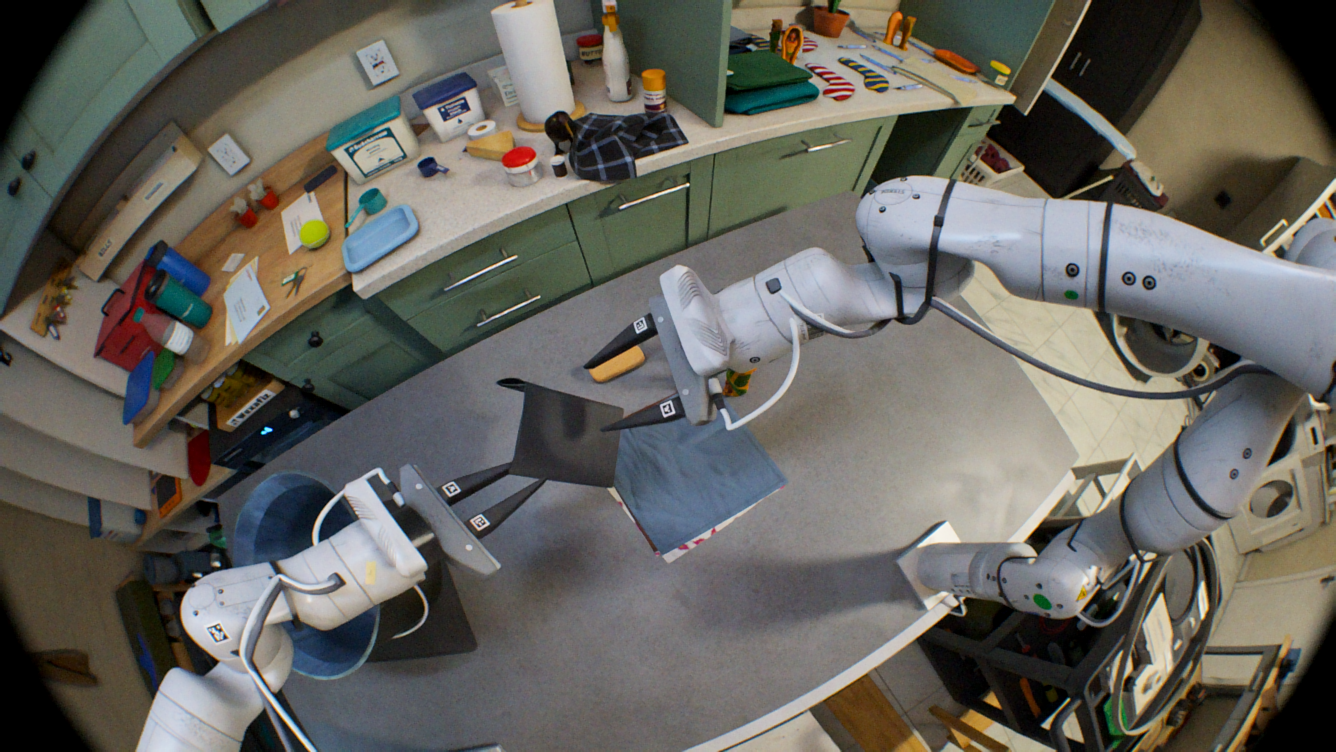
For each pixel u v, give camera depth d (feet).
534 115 2.305
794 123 2.415
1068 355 4.892
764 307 0.953
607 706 1.641
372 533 0.755
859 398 2.300
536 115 2.304
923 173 4.320
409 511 0.964
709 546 1.999
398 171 2.329
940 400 2.280
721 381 2.359
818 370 2.375
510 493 2.118
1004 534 1.920
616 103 2.515
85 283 1.124
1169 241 0.322
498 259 2.461
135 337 1.509
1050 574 0.931
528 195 2.120
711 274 2.656
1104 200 5.254
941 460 2.132
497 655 1.747
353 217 1.994
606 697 1.664
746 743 2.314
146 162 1.167
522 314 3.115
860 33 3.316
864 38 3.318
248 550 1.284
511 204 2.096
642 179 2.448
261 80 1.502
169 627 2.413
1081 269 0.478
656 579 1.935
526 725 1.570
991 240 0.596
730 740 1.547
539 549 1.997
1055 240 0.502
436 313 2.572
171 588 2.827
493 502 2.097
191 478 2.797
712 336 0.901
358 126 1.934
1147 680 0.994
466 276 2.436
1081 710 1.050
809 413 2.272
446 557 0.987
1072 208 0.477
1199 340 3.086
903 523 2.001
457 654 1.735
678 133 2.317
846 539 1.985
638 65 2.575
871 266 0.981
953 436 2.186
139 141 0.988
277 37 1.294
